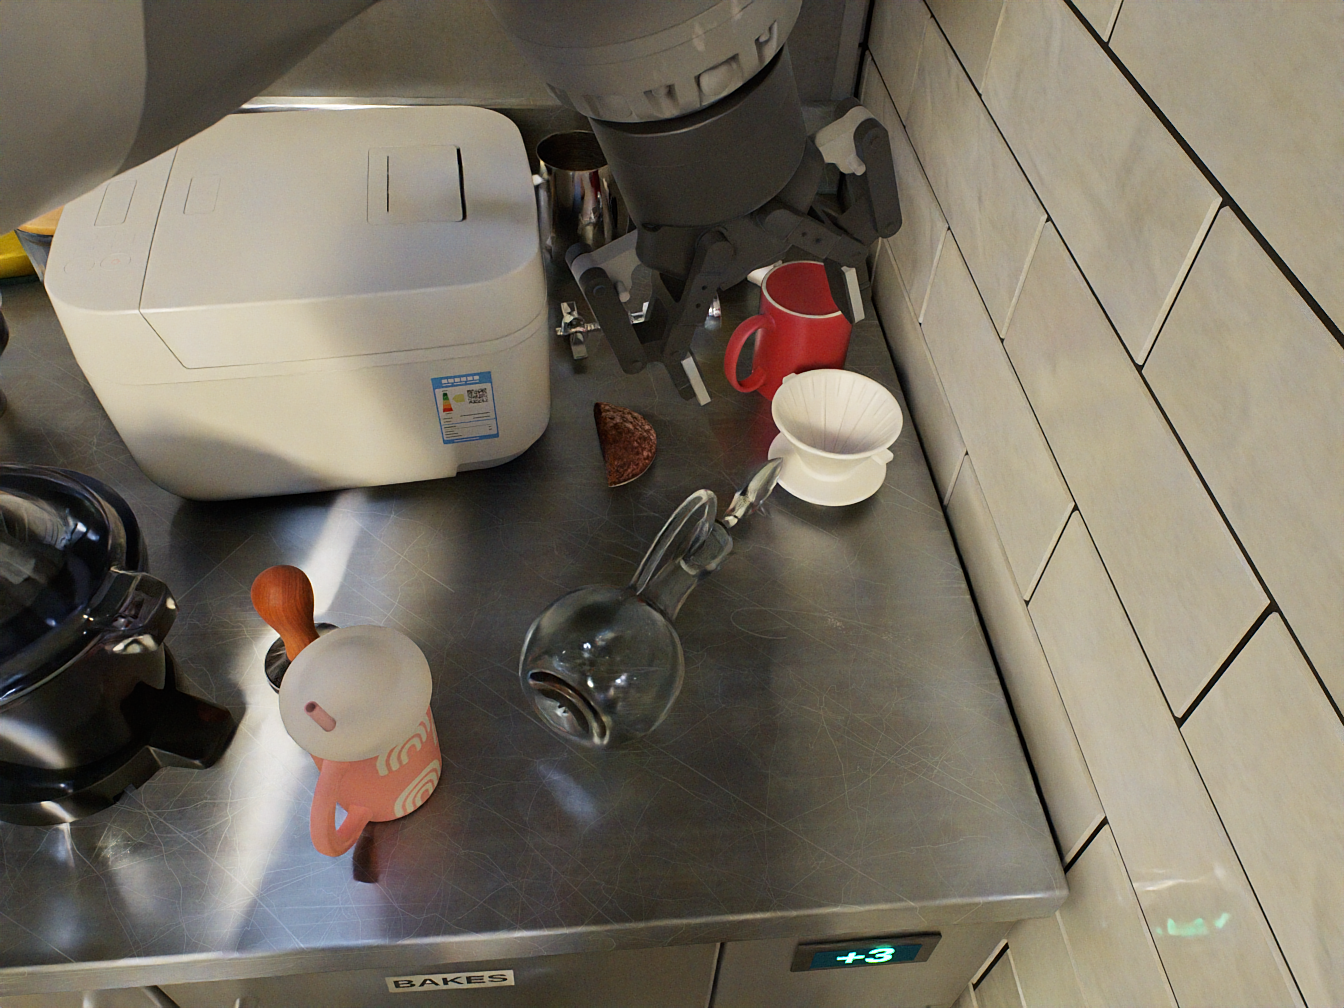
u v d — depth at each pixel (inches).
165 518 30.01
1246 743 17.89
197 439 27.32
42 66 5.07
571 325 35.95
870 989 30.57
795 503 31.77
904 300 36.54
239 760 24.97
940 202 32.48
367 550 29.61
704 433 33.68
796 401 31.60
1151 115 20.35
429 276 25.69
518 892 23.17
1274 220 16.75
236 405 26.66
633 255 16.05
